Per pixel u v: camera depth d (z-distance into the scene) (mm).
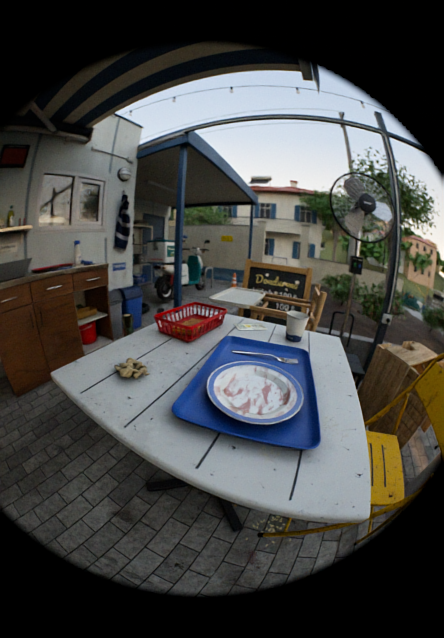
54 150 1066
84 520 428
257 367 449
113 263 2269
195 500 648
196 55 374
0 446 576
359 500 127
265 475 210
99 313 1825
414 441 632
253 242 5923
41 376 1194
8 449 593
